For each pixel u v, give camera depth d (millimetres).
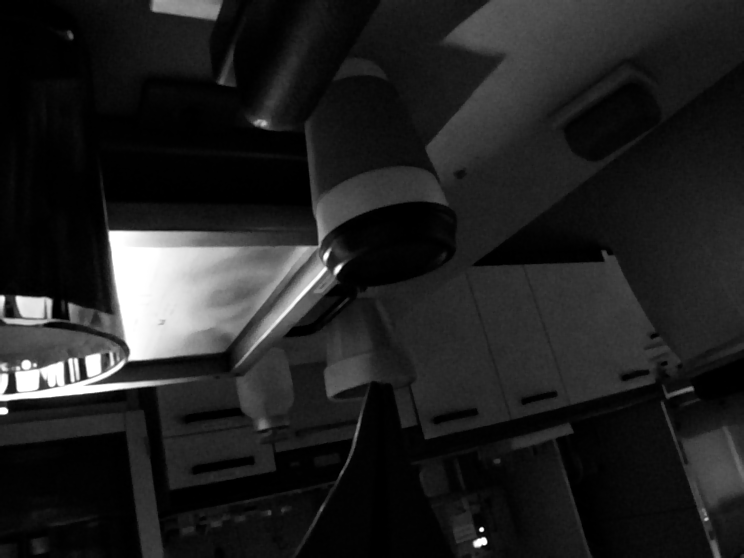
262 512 1930
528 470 2856
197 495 1749
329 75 163
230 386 1945
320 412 2055
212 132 304
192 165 306
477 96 345
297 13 142
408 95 329
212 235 311
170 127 290
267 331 498
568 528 2622
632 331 3072
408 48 291
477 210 502
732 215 584
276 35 151
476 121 371
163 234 297
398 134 262
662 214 660
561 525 2660
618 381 2848
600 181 770
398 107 276
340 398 665
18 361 208
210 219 308
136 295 409
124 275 369
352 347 618
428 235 244
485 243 583
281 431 1959
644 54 340
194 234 305
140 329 468
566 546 2629
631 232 722
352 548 140
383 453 166
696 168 613
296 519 2575
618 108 348
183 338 515
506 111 367
